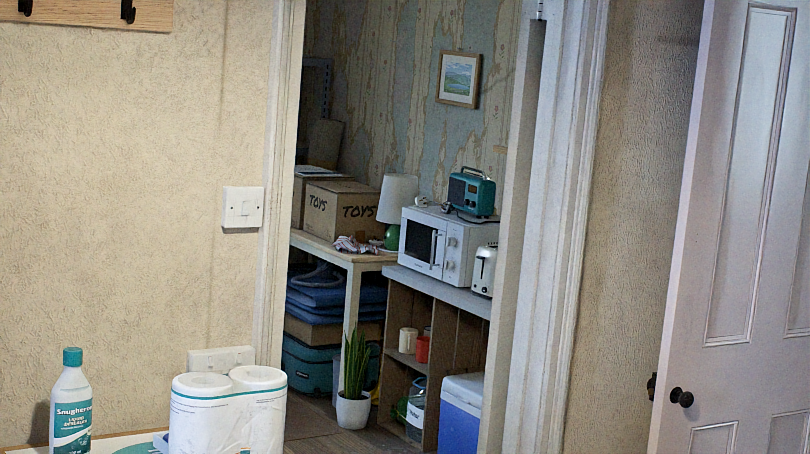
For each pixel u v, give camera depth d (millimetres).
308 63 5964
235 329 2483
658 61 3040
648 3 2980
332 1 6091
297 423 4910
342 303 5161
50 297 2239
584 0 2855
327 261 5401
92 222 2258
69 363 2101
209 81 2339
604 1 2862
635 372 3223
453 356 4711
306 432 4813
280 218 2476
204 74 2330
